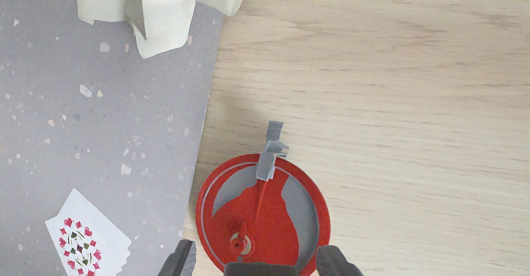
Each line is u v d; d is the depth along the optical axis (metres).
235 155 0.236
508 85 0.175
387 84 0.195
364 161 0.207
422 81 0.188
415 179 0.199
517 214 0.184
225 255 0.235
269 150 0.200
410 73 0.190
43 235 0.315
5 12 0.282
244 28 0.218
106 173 0.275
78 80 0.268
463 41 0.178
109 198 0.279
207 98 0.232
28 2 0.271
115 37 0.249
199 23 0.224
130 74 0.250
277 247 0.205
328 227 0.180
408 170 0.199
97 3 0.210
